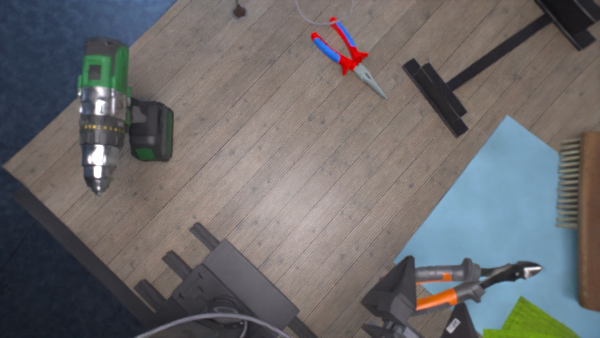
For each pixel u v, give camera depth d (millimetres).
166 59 736
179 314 648
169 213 697
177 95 726
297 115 722
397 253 689
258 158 711
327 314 674
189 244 690
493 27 747
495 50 732
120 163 709
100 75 496
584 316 673
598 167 640
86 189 702
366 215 698
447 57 738
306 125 720
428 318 674
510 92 729
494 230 691
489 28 746
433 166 710
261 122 720
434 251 686
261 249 689
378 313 421
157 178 705
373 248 690
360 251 689
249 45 740
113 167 505
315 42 727
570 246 688
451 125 712
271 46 740
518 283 679
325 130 719
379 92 708
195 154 711
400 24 747
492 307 674
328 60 737
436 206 697
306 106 725
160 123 659
